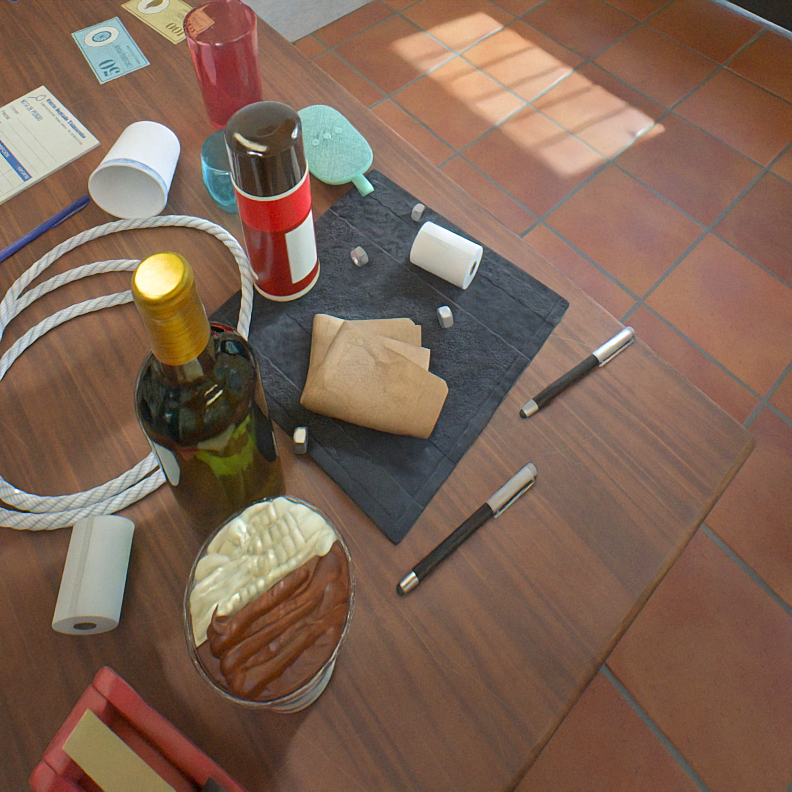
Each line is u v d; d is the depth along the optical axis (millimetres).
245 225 628
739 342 1607
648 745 1106
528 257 724
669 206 1898
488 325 663
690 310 1668
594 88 2251
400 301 683
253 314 673
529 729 456
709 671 1173
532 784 1074
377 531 540
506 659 483
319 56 2377
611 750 1102
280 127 580
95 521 510
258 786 437
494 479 568
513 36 2452
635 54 2377
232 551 417
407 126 2127
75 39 996
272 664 378
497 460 578
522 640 490
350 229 746
